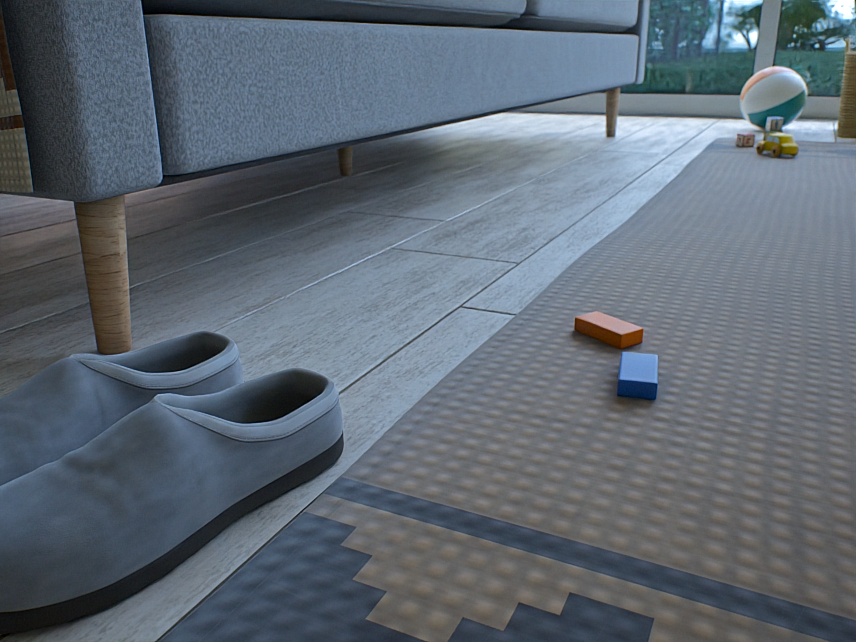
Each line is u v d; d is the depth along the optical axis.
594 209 1.403
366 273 1.012
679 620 0.385
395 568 0.426
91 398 0.518
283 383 0.569
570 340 0.753
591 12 1.849
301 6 0.876
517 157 2.060
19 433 0.484
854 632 0.377
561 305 0.855
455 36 1.183
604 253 1.070
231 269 1.038
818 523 0.462
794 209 1.340
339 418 0.548
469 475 0.517
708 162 1.881
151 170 0.666
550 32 1.606
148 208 1.444
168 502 0.428
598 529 0.458
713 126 2.790
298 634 0.379
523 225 1.276
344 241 1.183
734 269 0.987
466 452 0.546
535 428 0.580
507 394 0.637
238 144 0.768
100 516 0.407
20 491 0.420
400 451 0.549
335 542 0.448
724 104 3.065
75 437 0.505
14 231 1.270
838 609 0.392
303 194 1.569
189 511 0.441
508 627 0.382
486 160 2.014
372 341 0.777
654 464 0.528
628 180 1.691
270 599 0.403
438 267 1.036
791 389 0.642
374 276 0.999
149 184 0.669
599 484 0.505
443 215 1.358
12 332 0.813
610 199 1.484
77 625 0.398
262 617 0.390
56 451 0.492
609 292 0.899
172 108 0.685
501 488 0.501
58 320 0.848
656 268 0.995
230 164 0.774
